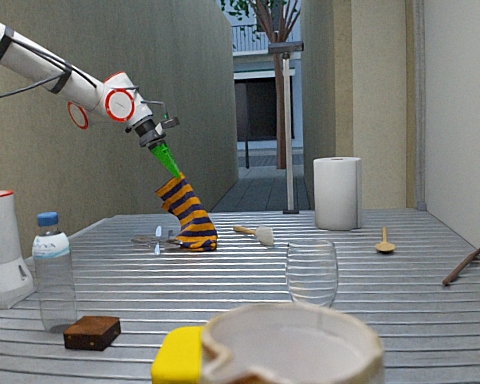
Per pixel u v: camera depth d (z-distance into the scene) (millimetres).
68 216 2195
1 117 1700
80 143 2344
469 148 1192
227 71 7891
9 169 1743
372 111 2034
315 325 313
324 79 2671
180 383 571
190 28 5047
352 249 1216
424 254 1142
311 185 5133
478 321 762
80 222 2315
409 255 1140
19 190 1805
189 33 4988
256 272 1072
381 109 2028
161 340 761
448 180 1380
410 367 645
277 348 319
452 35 1279
